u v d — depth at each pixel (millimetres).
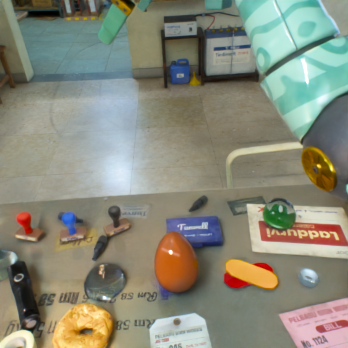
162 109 3303
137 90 3696
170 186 2344
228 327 623
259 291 676
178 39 3776
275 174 2396
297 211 837
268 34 316
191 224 799
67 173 2527
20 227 851
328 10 3698
